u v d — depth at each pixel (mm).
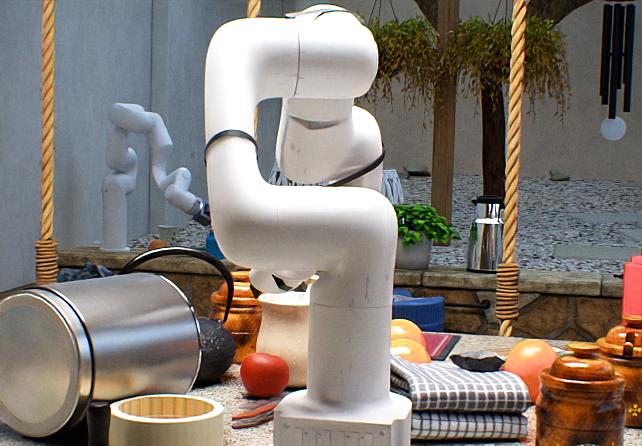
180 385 1462
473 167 9613
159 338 1415
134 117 4822
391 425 1120
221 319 1809
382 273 1160
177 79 6031
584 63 9367
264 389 1583
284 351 1633
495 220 4632
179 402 1403
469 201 7682
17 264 4639
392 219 1171
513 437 1419
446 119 5691
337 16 1292
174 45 5966
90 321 1344
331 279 1165
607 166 9393
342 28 1256
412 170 9327
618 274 4708
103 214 5012
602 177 9408
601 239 6071
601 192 8397
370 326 1160
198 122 6667
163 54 5902
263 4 7834
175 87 6008
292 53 1235
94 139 5296
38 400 1359
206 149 1193
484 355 1467
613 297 4479
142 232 5914
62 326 1328
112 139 4962
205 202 4880
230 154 1161
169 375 1434
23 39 4601
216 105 1196
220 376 1691
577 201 7798
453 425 1396
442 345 1982
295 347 1631
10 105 4524
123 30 5560
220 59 1218
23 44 4603
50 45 2456
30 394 1366
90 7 5190
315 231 1141
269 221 1134
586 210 7298
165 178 4857
